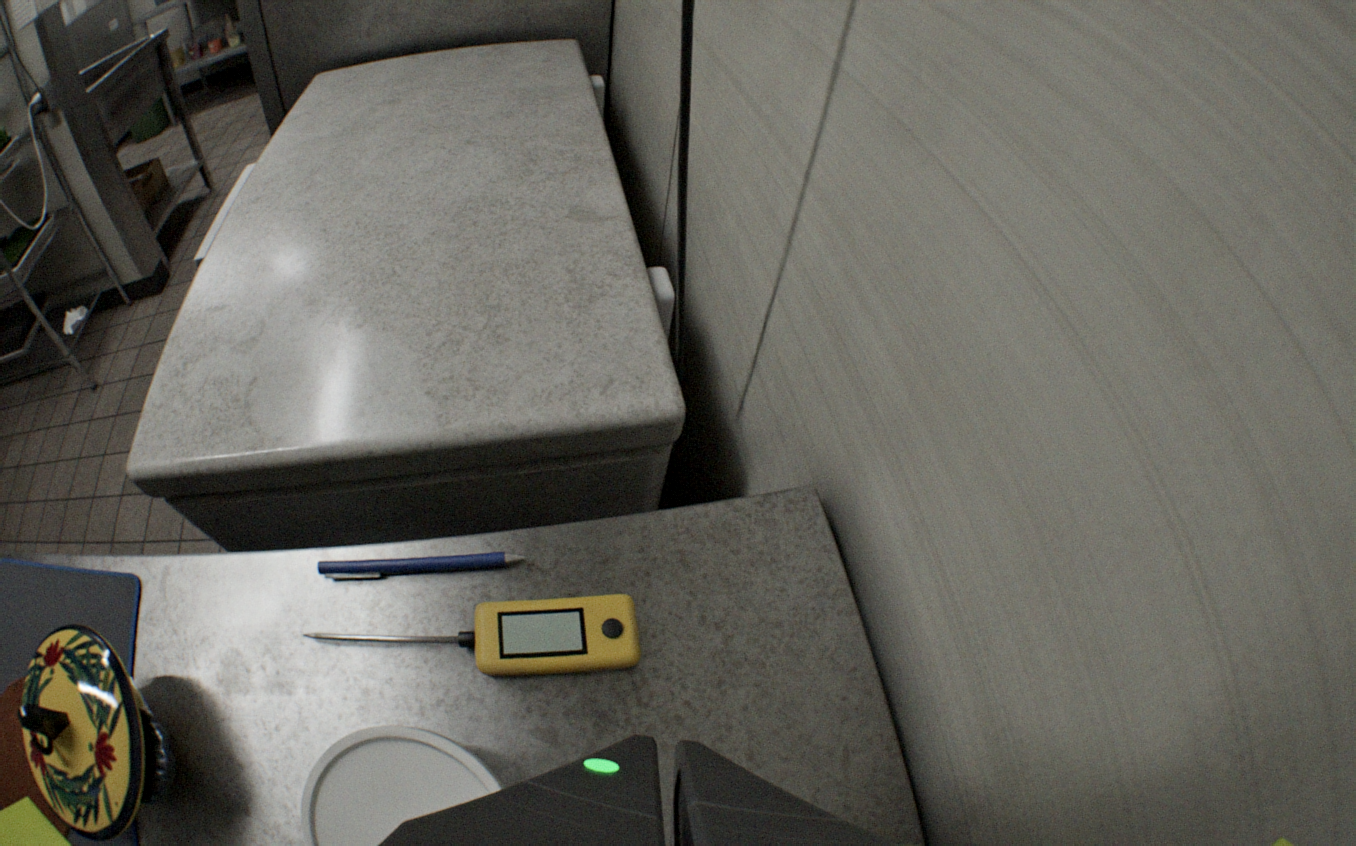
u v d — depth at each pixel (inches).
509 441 17.40
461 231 22.43
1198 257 4.41
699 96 22.29
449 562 12.53
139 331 58.16
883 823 9.87
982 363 9.09
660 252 33.12
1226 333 4.16
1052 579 7.50
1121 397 6.05
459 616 12.15
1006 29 6.56
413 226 22.46
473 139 27.15
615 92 42.06
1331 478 2.61
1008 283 8.14
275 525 18.84
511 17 36.75
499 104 29.86
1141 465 5.73
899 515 12.25
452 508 20.30
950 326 9.87
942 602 10.64
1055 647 7.29
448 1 34.10
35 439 44.67
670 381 18.85
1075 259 6.58
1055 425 7.44
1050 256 7.08
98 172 43.07
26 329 43.67
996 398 8.81
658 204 32.24
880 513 13.08
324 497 17.85
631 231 23.38
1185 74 3.75
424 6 33.83
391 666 11.16
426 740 8.82
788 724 11.37
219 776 8.43
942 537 10.65
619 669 11.88
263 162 25.63
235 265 20.42
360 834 7.46
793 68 14.00
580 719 11.10
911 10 8.67
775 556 13.88
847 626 12.88
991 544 9.11
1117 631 5.97
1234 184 3.59
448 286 20.45
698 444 29.73
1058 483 7.42
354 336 18.63
